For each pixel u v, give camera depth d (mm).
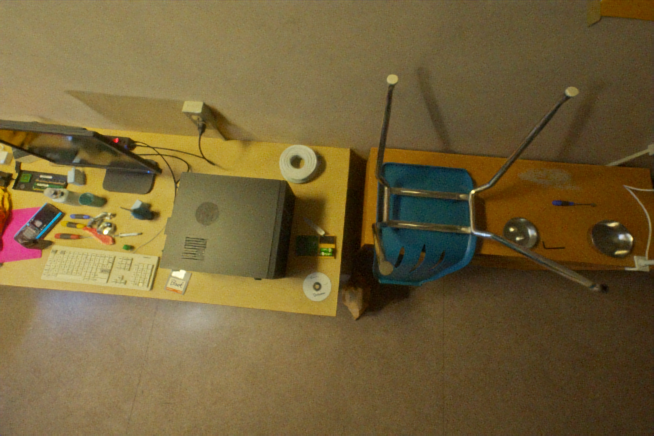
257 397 1604
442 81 719
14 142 865
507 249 1003
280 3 547
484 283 1747
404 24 567
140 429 1572
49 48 743
